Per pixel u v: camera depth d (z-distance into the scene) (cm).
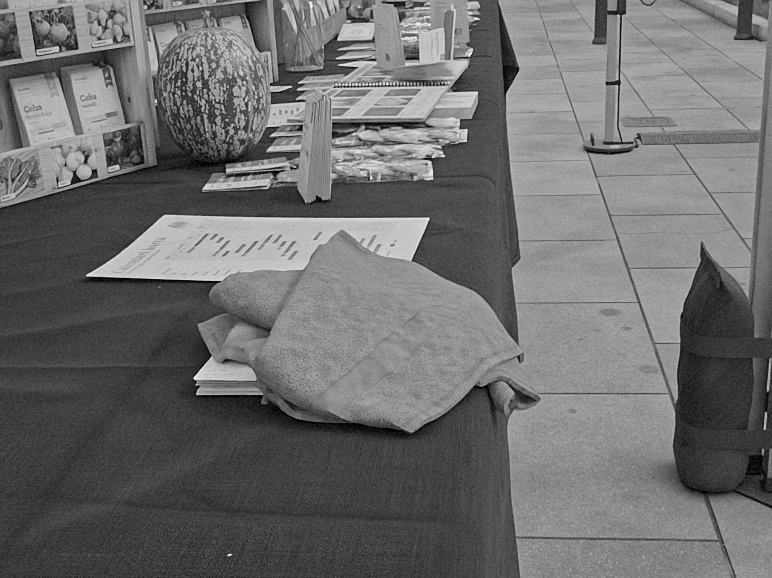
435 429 68.1
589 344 270.9
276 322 71.9
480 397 73.6
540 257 339.9
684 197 401.4
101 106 141.0
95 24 133.8
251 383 74.3
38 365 80.7
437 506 59.3
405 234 109.1
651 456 214.8
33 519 59.8
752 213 377.3
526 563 181.5
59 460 66.3
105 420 71.4
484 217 115.4
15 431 70.4
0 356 82.8
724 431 193.5
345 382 70.1
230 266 101.4
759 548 182.8
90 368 79.8
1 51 123.4
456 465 63.6
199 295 94.5
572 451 218.2
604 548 184.8
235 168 138.0
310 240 108.7
